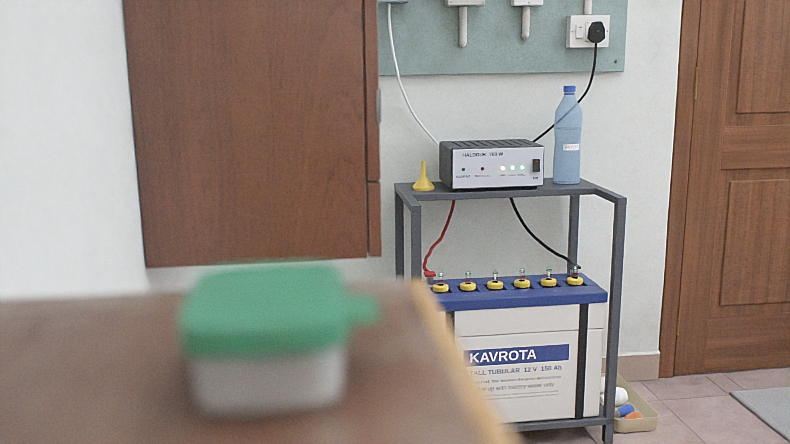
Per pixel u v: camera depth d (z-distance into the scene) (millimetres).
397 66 2166
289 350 245
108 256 815
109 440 240
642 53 2293
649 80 2315
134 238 943
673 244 2447
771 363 2596
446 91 2245
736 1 2307
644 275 2458
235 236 1000
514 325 2026
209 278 297
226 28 941
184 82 949
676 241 2446
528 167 2090
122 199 889
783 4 2320
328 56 963
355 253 1025
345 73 971
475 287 2078
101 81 815
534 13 2207
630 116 2333
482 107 2270
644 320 2494
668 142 2367
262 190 991
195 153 970
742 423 2233
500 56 2222
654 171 2382
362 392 272
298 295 275
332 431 244
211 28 938
